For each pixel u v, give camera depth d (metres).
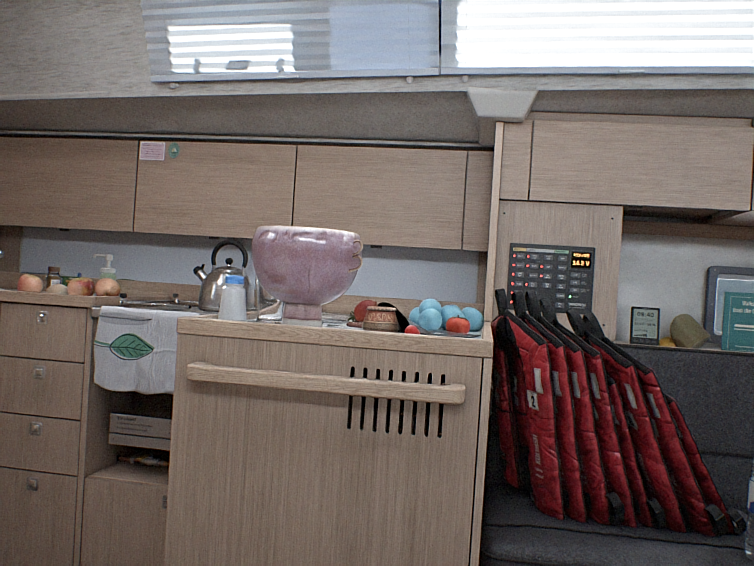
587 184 2.083
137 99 2.299
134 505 2.064
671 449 1.616
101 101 2.333
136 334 2.049
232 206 2.489
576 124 2.089
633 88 1.940
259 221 2.472
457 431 1.298
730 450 1.956
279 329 1.351
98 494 2.083
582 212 2.101
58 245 2.789
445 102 2.151
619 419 1.647
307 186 2.446
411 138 2.392
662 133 2.050
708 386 1.973
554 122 2.099
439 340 1.302
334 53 2.054
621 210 2.084
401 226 2.392
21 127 2.622
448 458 1.300
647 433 1.618
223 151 2.496
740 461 1.948
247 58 2.116
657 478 1.642
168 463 2.253
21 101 2.369
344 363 1.333
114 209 2.561
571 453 1.672
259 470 1.357
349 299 2.495
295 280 1.448
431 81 2.048
